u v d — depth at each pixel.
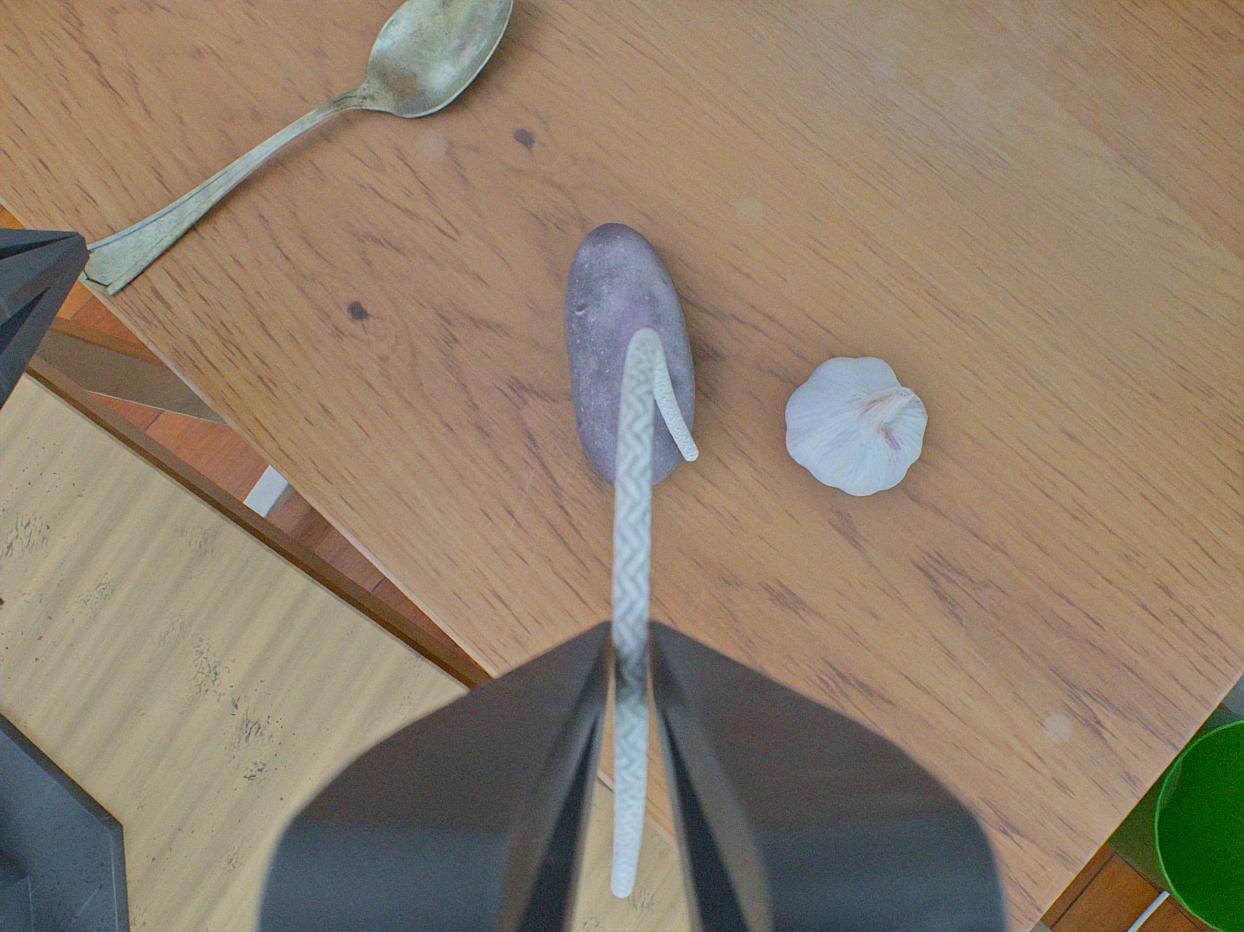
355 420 0.332
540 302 0.336
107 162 0.342
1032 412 0.331
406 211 0.339
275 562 0.383
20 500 0.386
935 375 0.333
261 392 0.333
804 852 0.067
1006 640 0.323
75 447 0.388
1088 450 0.330
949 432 0.330
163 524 0.385
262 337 0.335
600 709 0.128
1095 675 0.322
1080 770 0.319
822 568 0.326
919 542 0.327
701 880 0.103
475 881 0.065
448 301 0.336
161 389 0.654
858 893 0.065
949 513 0.328
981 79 0.343
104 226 0.340
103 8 0.348
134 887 0.370
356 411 0.332
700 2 0.347
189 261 0.338
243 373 0.334
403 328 0.335
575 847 0.107
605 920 0.368
